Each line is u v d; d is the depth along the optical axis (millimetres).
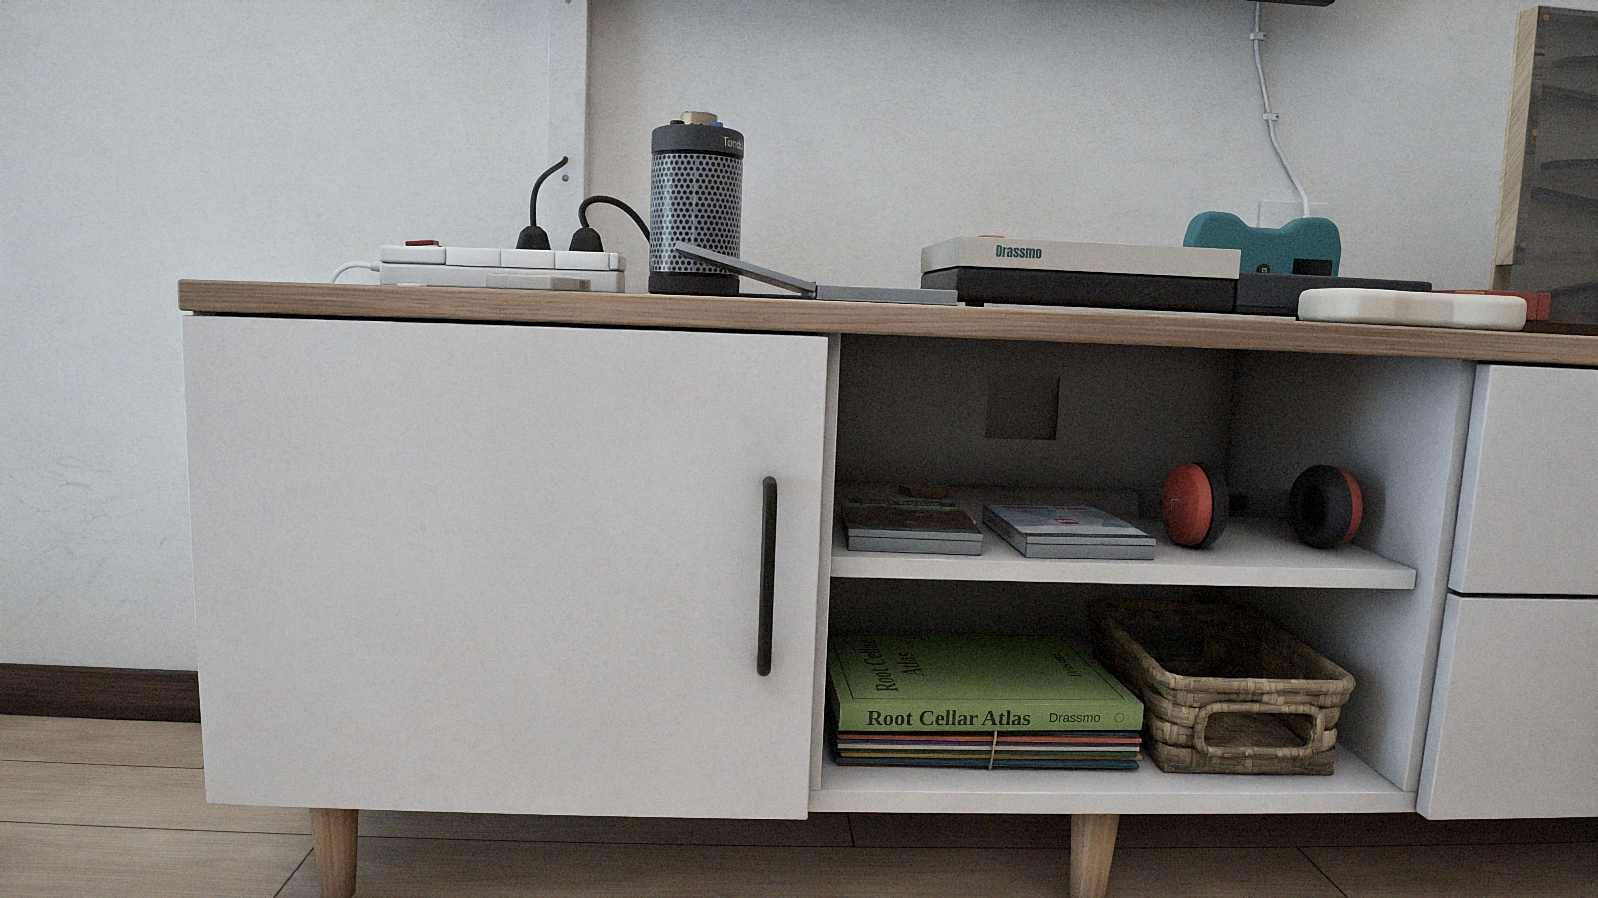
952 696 837
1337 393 929
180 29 1057
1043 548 801
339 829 813
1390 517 844
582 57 1054
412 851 909
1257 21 1098
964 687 858
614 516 732
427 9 1065
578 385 717
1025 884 897
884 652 940
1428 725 800
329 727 745
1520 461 756
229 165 1079
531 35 1074
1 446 1110
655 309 711
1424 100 1123
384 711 745
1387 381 854
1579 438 755
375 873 871
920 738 827
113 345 1100
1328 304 781
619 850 929
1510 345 741
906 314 719
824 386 725
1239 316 1149
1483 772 791
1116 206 1126
